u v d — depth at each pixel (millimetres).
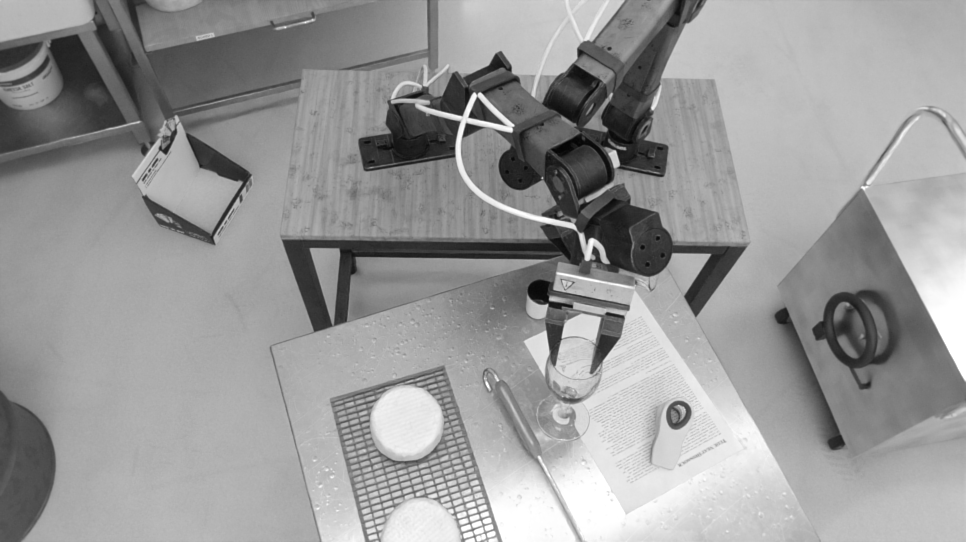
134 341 2076
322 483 1048
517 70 2629
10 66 2089
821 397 2077
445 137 1421
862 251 1715
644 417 1113
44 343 2063
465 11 2761
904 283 1593
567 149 928
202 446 1942
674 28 1119
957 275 1577
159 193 2181
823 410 2059
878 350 1709
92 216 2268
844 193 2424
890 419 1702
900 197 1671
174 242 2235
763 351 2138
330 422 1091
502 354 1154
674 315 1199
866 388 1769
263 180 2357
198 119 2465
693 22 2781
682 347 1172
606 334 906
